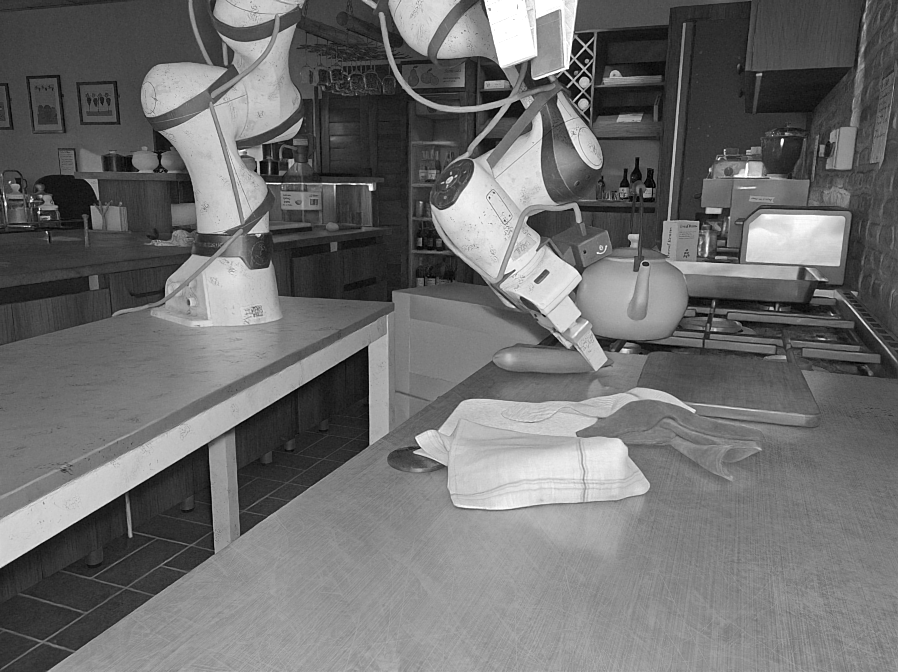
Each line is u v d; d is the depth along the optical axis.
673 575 0.486
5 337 1.776
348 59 4.251
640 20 5.423
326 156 6.603
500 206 0.839
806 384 0.896
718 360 1.012
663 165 4.647
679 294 1.184
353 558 0.501
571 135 0.838
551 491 0.587
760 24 2.359
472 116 5.535
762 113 3.828
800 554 0.516
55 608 1.988
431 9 0.855
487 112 5.730
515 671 0.388
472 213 0.827
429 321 2.534
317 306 1.309
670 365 0.980
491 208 0.832
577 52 5.508
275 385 0.920
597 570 0.490
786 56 2.350
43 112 7.709
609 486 0.589
